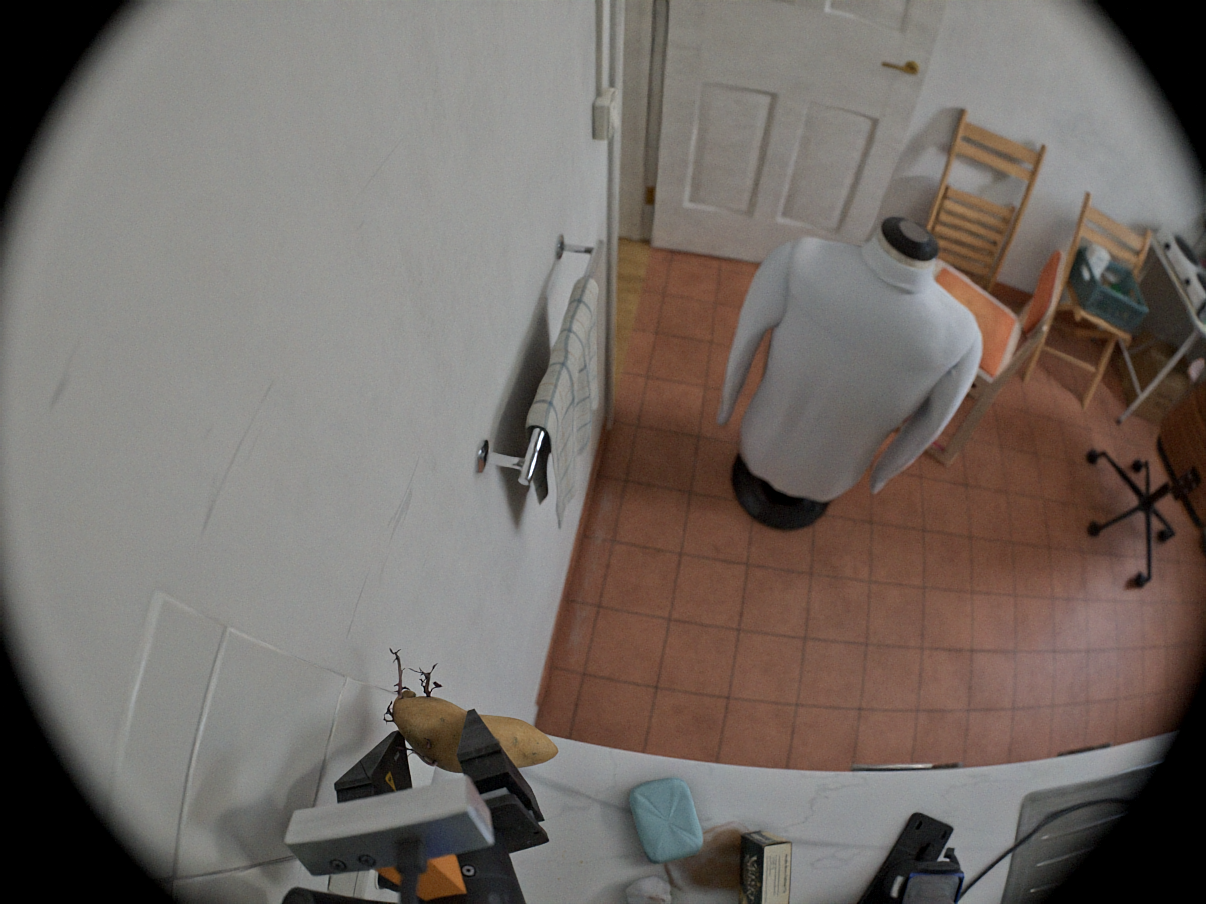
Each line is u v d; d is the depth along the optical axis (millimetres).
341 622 350
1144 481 1767
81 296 123
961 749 1302
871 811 536
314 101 220
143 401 163
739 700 1435
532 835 265
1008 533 1674
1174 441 1238
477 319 534
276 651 263
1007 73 1412
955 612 1540
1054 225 1865
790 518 1700
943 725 1351
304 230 247
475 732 300
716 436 1870
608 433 1871
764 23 1412
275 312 241
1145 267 1785
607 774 577
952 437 1879
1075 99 1351
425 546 497
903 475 1798
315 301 273
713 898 488
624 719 1410
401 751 327
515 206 570
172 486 185
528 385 780
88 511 137
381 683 424
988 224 1900
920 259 900
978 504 1737
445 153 381
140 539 167
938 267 1723
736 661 1494
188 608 192
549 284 788
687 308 2159
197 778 182
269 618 264
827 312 1053
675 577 1625
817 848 516
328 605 331
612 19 774
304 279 258
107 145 114
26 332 101
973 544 1659
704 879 503
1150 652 1361
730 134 1807
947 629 1512
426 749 337
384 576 416
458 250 452
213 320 197
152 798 147
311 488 300
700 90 1683
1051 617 1498
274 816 245
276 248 229
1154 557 1573
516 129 514
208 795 188
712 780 572
